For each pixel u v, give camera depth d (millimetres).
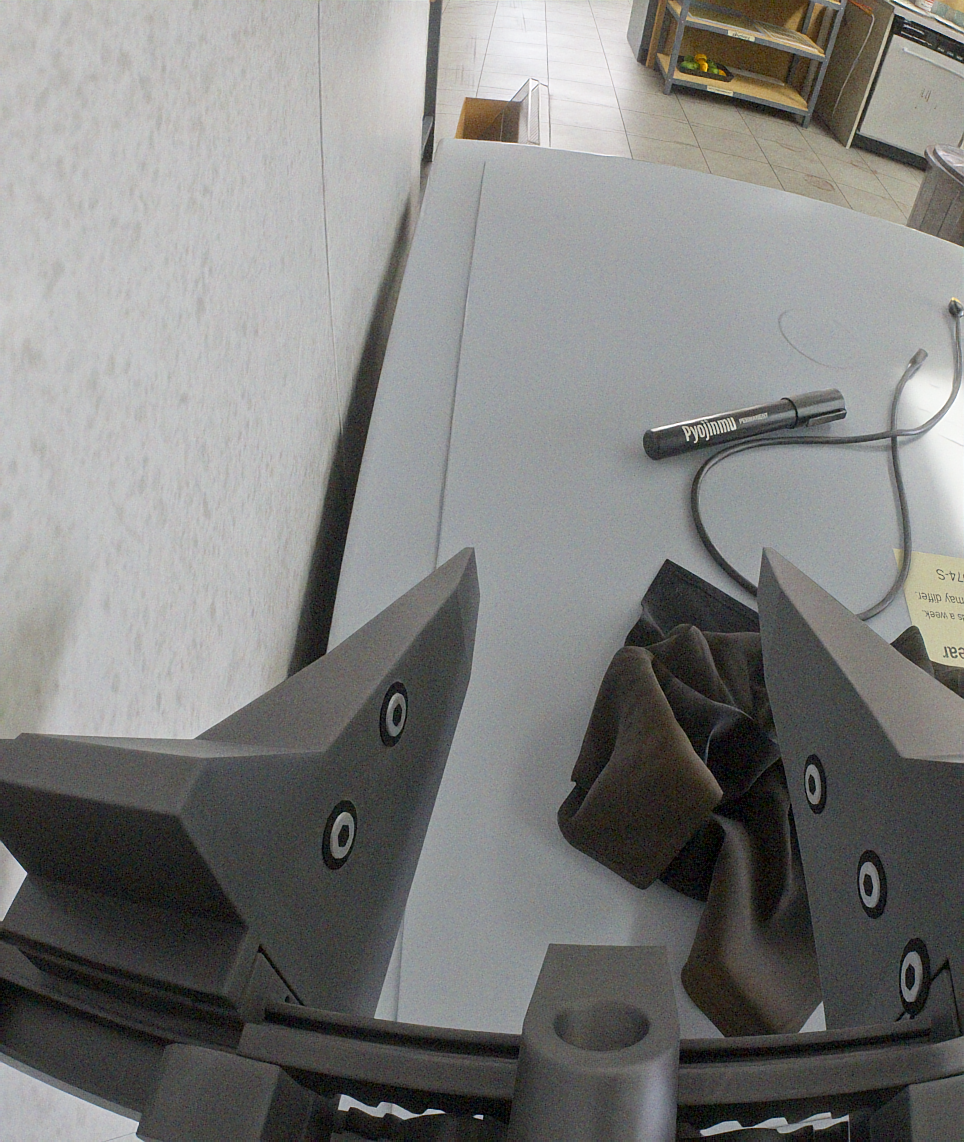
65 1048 61
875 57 2662
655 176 594
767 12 2993
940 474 422
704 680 299
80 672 135
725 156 2788
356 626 334
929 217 2071
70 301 112
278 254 237
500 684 323
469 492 376
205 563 209
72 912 64
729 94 3113
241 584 249
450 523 365
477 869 280
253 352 229
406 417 403
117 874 61
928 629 356
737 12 3009
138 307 141
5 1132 86
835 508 395
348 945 86
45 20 75
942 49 2473
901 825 67
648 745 273
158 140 129
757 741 278
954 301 526
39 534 115
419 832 107
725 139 2909
